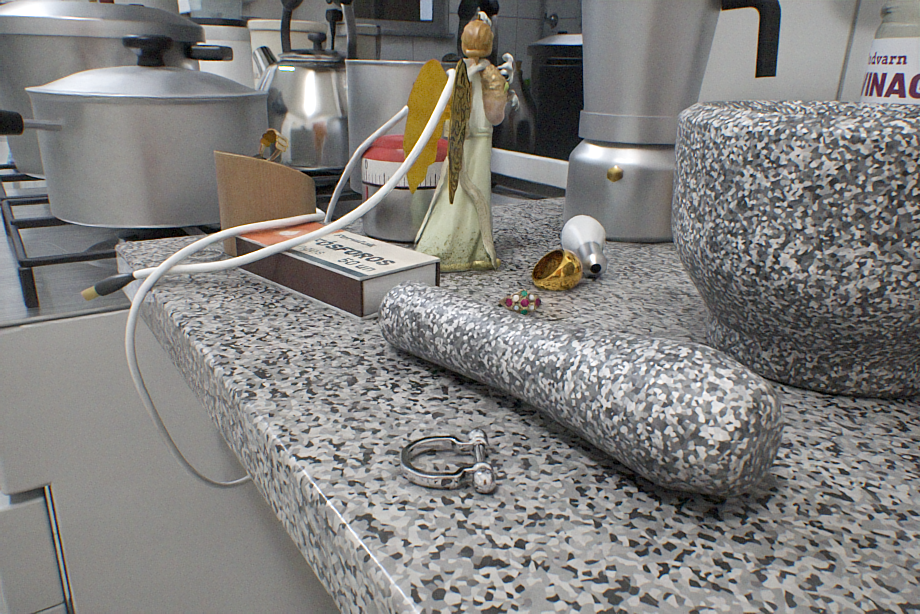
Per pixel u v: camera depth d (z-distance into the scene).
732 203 0.233
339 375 0.253
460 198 0.376
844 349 0.236
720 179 0.235
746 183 0.227
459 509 0.178
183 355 0.301
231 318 0.305
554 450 0.207
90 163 0.518
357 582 0.167
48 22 0.658
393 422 0.221
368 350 0.275
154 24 0.699
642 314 0.323
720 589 0.154
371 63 0.642
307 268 0.326
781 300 0.232
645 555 0.163
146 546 0.546
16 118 0.487
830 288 0.219
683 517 0.178
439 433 0.215
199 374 0.280
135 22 0.685
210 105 0.529
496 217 0.521
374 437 0.211
